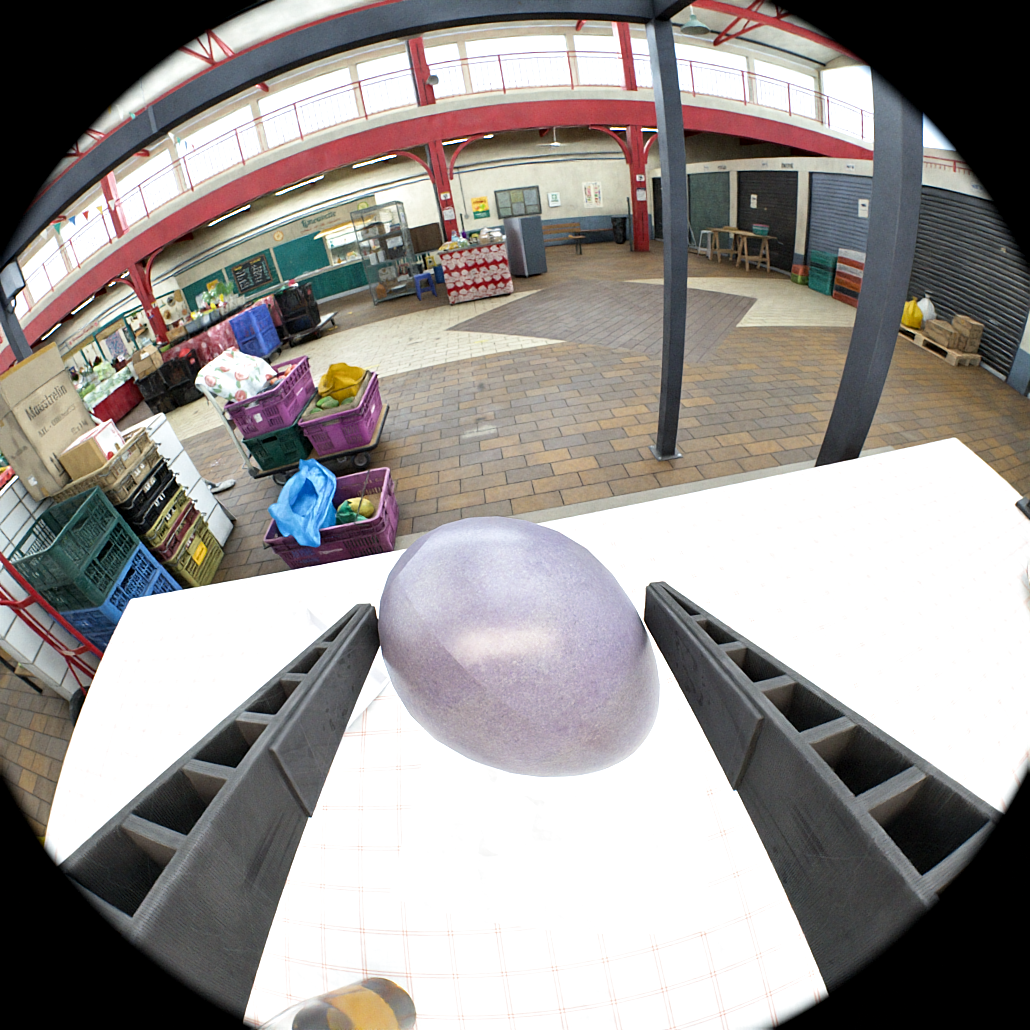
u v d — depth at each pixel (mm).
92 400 4936
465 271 5361
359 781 349
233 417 1986
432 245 7423
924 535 447
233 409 1960
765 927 189
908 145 321
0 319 881
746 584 462
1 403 818
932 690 290
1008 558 362
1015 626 287
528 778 339
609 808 305
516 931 231
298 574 590
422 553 83
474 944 224
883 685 318
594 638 74
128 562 1279
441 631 71
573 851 281
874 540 466
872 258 536
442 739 77
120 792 311
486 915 243
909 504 499
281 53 685
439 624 72
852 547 467
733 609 440
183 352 4495
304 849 291
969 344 2655
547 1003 177
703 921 209
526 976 198
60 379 1136
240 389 1969
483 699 68
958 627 328
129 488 1339
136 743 371
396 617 78
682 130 1045
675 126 1036
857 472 578
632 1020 153
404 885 267
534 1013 170
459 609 72
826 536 491
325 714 61
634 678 78
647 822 289
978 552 392
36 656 1032
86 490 1163
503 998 183
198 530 1801
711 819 278
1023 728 197
